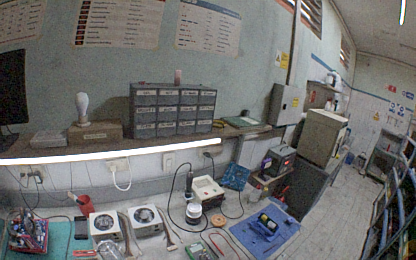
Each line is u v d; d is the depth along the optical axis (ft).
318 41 4.930
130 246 1.911
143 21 2.071
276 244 2.200
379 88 8.400
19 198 1.464
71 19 1.463
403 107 6.407
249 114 3.764
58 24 1.372
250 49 3.318
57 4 1.220
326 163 4.659
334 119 4.385
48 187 1.922
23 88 1.052
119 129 1.826
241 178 3.827
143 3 1.945
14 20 0.832
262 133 4.454
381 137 8.130
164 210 2.834
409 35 2.815
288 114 4.368
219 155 3.892
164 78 2.601
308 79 5.174
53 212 1.878
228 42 2.976
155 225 2.219
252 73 3.578
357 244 3.603
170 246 2.090
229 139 3.807
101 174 2.501
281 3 8.716
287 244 2.179
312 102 5.940
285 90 3.912
